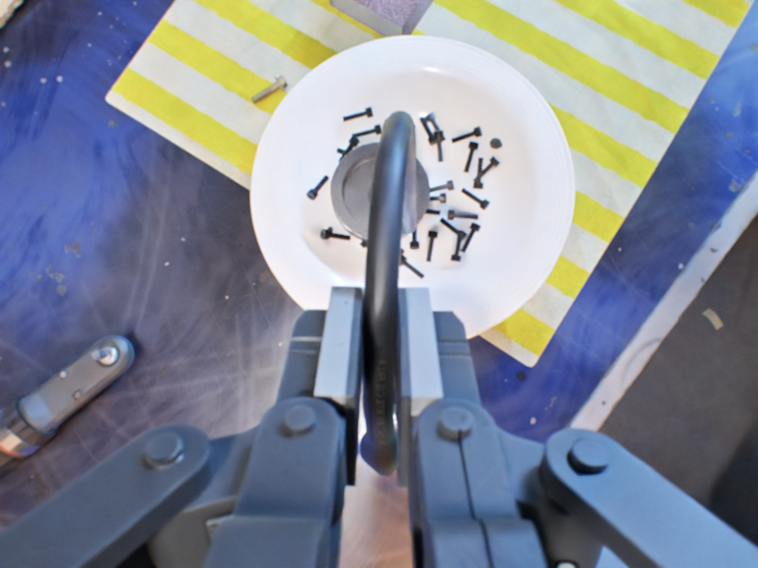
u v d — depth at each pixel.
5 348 0.435
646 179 0.428
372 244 0.117
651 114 0.435
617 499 0.075
